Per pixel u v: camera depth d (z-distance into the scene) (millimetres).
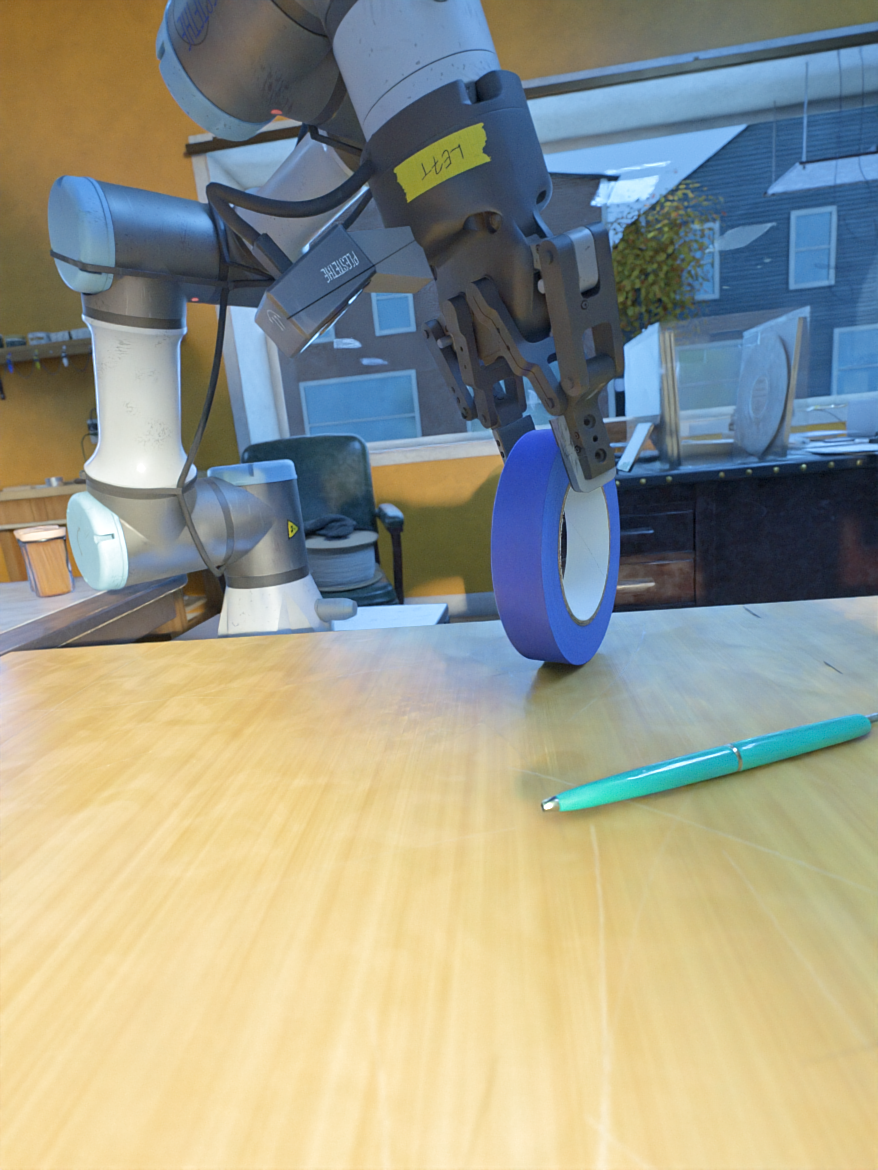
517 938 153
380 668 348
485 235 256
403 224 259
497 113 239
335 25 245
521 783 220
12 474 3207
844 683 273
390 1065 124
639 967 141
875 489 1441
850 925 147
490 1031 130
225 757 261
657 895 162
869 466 1402
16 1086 128
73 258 430
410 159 243
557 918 158
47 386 3085
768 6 2454
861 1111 108
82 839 213
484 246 261
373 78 243
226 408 3021
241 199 242
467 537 3043
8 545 3177
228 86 303
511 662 337
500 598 284
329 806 218
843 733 221
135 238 434
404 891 173
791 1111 109
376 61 239
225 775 246
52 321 3012
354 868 184
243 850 198
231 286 486
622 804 202
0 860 205
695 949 144
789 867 167
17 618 679
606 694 285
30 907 181
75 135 2815
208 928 166
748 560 1505
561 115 2772
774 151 2872
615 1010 131
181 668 382
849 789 198
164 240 447
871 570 1482
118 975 153
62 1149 115
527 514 271
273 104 317
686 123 2947
